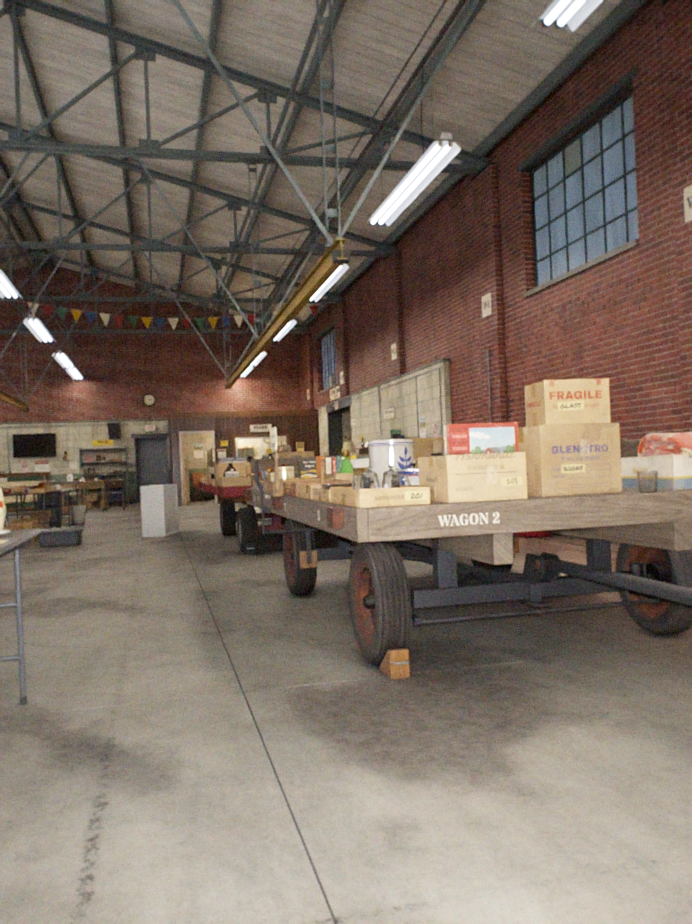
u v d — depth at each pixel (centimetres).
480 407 1152.7
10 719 310.6
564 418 340.3
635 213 796.7
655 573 406.1
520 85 926.5
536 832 199.6
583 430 338.4
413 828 204.5
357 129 1120.7
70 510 1491.1
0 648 440.5
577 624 441.6
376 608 349.5
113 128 1306.3
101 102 1221.2
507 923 161.2
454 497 314.7
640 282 767.1
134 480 2421.4
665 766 238.0
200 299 1858.3
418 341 1407.3
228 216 1601.7
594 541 398.2
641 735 264.8
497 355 1066.6
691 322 682.7
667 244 725.2
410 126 1078.5
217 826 210.3
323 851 194.3
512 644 400.7
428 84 613.6
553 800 217.7
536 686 326.0
